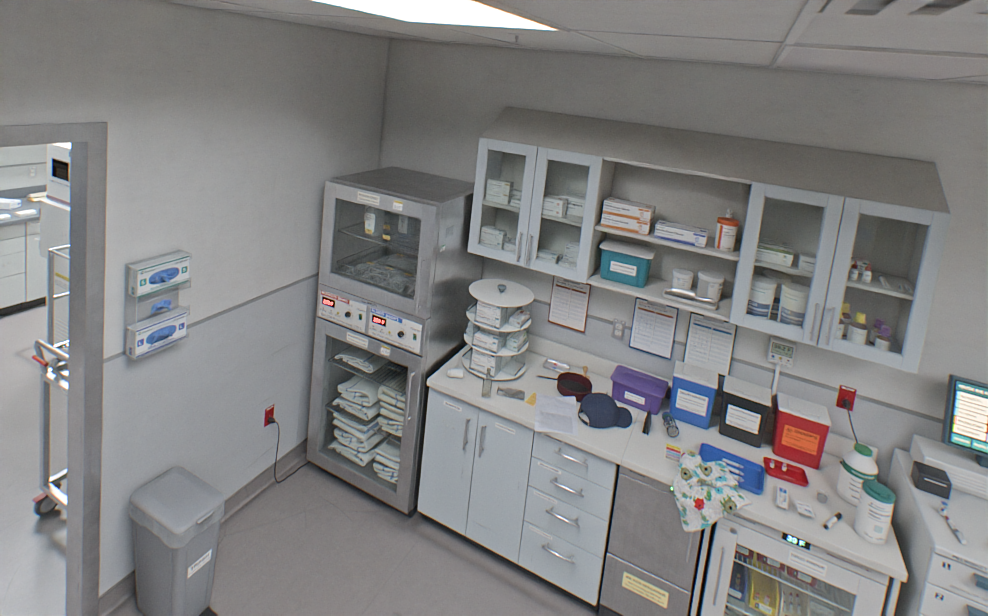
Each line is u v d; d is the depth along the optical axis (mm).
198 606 2475
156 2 2291
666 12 1128
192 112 2513
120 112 2226
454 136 3574
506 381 3030
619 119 3076
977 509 2205
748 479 2443
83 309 2214
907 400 2550
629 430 2709
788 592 2518
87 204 2154
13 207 5061
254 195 2908
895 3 711
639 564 2542
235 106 2718
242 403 3048
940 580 2004
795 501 2308
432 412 3007
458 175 3579
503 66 3382
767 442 2724
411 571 2838
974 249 2403
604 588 2629
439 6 1392
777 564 2369
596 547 2618
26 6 1891
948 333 2464
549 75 3249
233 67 2675
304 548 2908
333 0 1509
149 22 2277
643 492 2511
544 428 2662
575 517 2658
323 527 3049
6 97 1879
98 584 2430
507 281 3282
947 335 2466
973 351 2427
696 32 1451
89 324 2229
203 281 2702
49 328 2848
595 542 2619
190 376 2715
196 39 2478
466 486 2936
